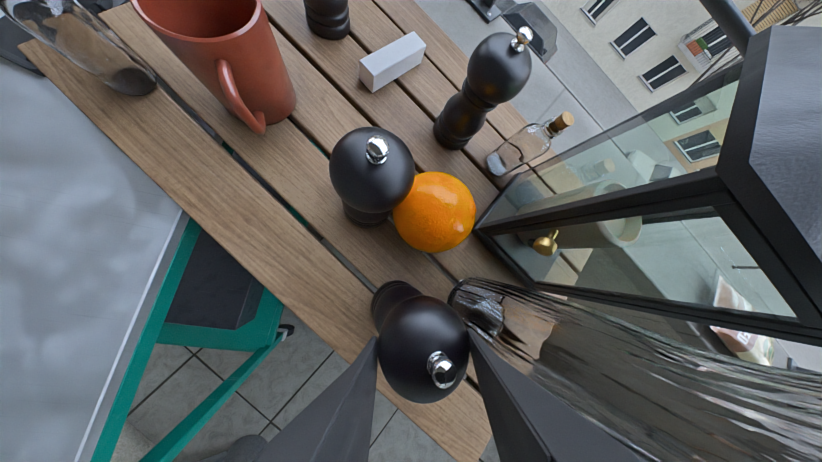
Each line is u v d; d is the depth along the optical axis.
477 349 0.098
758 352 0.335
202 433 0.687
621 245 0.161
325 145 0.223
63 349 0.175
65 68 0.177
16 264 0.177
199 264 0.513
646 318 0.439
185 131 0.192
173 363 0.701
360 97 0.244
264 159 0.205
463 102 0.201
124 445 0.600
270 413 0.745
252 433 0.720
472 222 0.173
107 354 0.182
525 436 0.059
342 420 0.070
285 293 0.190
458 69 0.290
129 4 0.199
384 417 0.835
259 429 0.727
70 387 0.172
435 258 0.233
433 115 0.266
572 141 0.362
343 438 0.069
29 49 0.172
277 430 0.741
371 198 0.113
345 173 0.109
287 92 0.198
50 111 0.202
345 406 0.073
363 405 0.088
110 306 0.189
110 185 0.205
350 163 0.108
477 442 0.209
